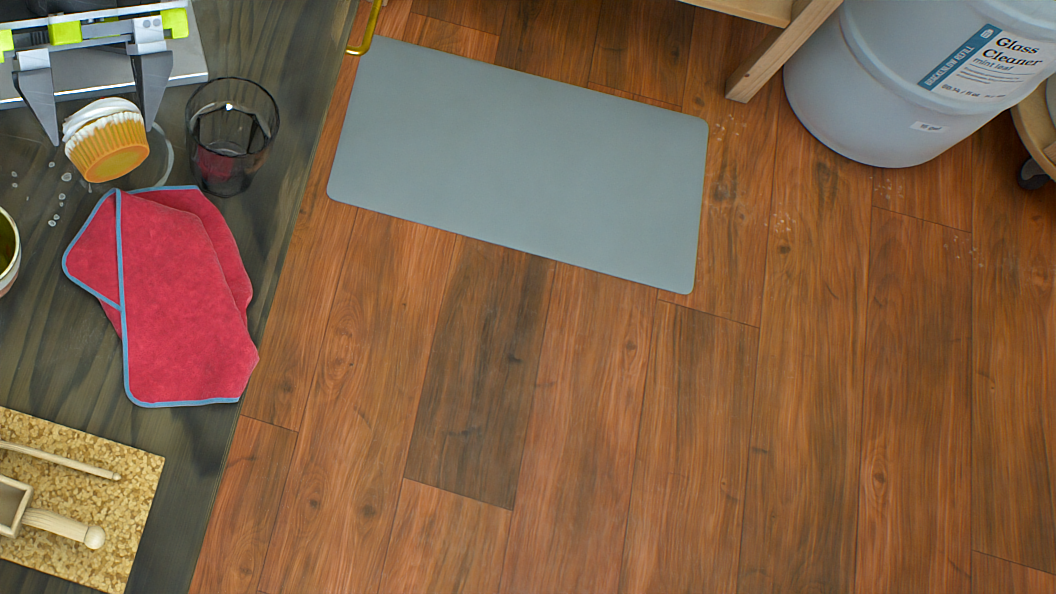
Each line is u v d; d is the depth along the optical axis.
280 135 1.045
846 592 1.788
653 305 1.984
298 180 1.026
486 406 1.895
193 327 0.947
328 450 1.853
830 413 1.913
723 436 1.889
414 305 1.967
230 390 0.924
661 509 1.833
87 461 0.906
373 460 1.849
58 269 0.980
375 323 1.950
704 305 1.988
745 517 1.833
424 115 2.124
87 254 0.965
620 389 1.917
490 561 1.788
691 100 2.168
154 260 0.964
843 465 1.875
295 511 1.809
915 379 1.944
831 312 1.992
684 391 1.919
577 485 1.844
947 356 1.965
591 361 1.936
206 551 1.778
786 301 1.997
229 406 0.935
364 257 2.002
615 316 1.973
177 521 0.893
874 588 1.793
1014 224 2.080
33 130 1.038
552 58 2.196
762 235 2.051
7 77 1.042
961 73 1.840
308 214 2.034
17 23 0.809
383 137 2.100
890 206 2.086
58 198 1.009
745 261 2.027
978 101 1.887
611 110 2.144
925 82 1.889
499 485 1.840
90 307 0.967
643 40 2.223
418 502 1.823
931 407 1.924
